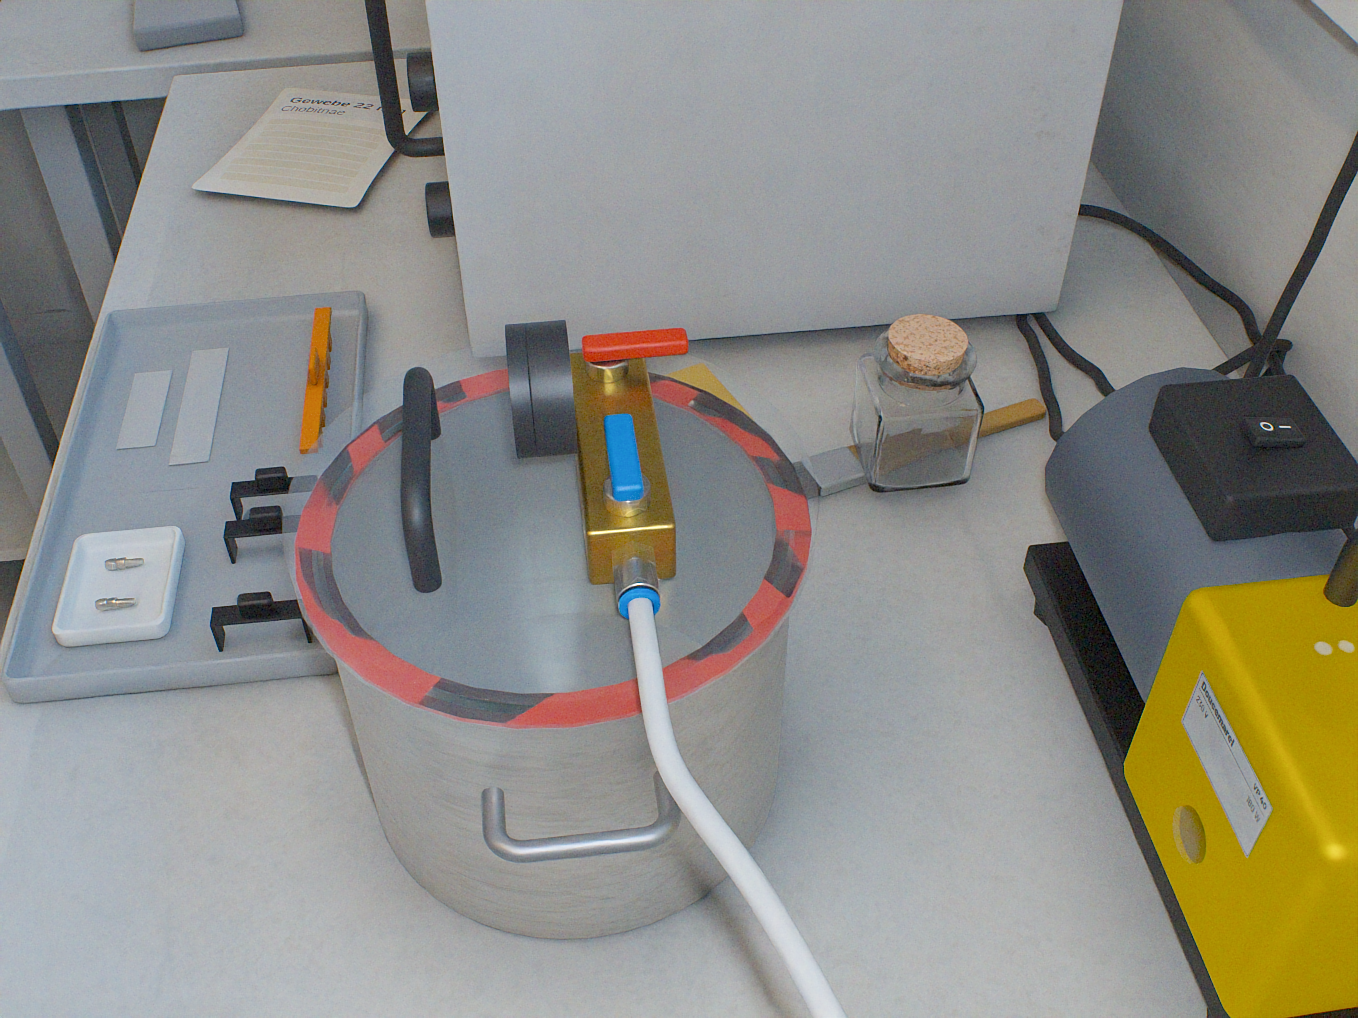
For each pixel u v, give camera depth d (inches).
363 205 38.00
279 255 36.23
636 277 31.10
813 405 31.53
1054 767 24.20
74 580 27.10
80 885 22.59
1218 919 19.35
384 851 23.06
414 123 40.83
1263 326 33.46
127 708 25.29
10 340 53.84
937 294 32.49
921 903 22.28
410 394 19.20
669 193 29.71
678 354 19.97
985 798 23.75
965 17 27.74
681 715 18.59
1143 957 21.54
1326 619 19.06
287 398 31.67
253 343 33.22
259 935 21.93
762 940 21.83
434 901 22.37
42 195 77.80
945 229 31.25
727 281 31.49
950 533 28.48
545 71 27.43
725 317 32.18
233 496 28.09
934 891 22.44
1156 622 21.22
